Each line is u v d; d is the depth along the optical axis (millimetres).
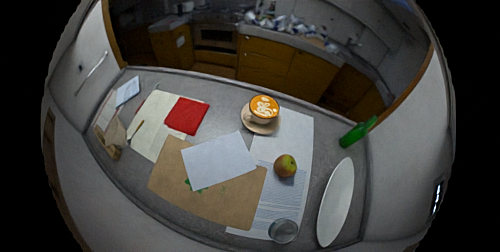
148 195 314
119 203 182
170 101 513
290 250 278
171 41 1286
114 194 201
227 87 582
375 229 204
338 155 477
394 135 317
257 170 419
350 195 350
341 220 302
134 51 2115
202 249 213
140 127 432
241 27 1008
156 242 141
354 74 1257
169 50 1415
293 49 1087
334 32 1284
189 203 335
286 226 300
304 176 423
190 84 572
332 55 964
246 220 332
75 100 192
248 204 360
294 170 372
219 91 566
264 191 388
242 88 586
